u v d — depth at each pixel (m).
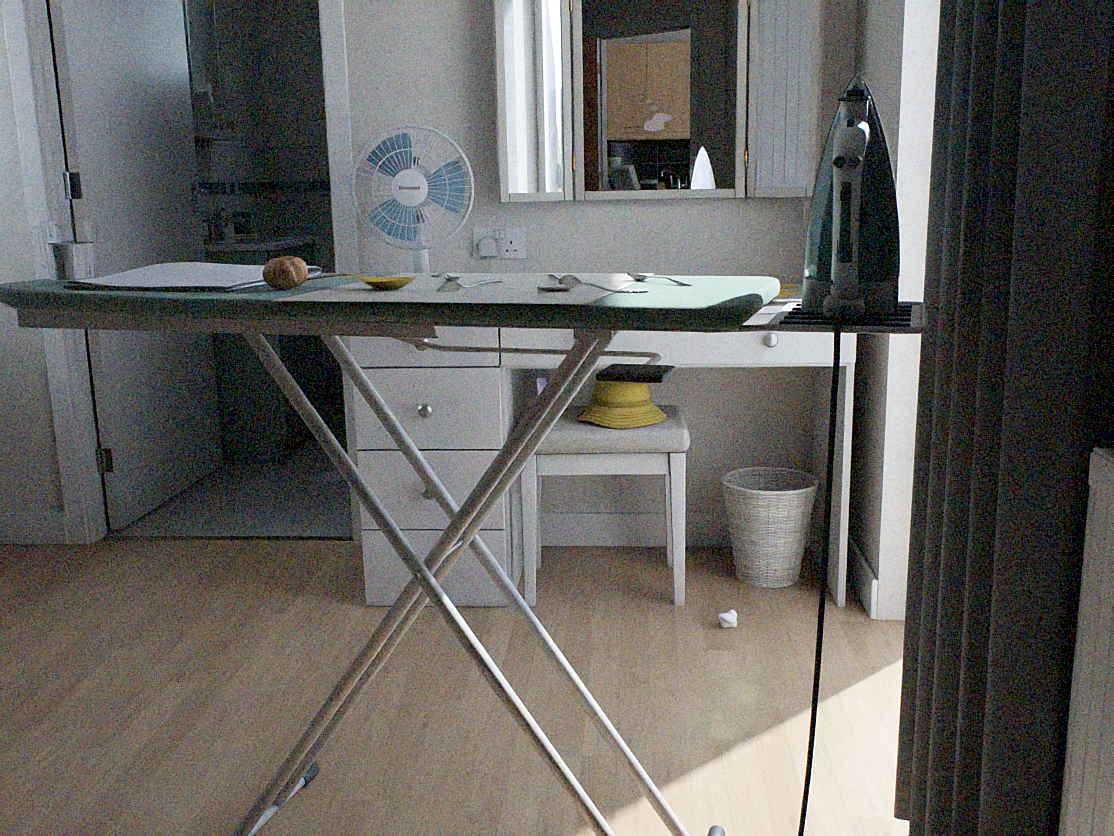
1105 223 1.213
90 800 1.912
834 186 1.233
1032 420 1.220
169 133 3.708
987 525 1.332
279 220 5.240
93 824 1.840
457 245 3.025
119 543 3.292
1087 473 1.276
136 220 3.483
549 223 2.995
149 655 2.499
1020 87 1.222
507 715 2.185
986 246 1.270
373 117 2.964
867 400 2.709
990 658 1.297
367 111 2.962
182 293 1.465
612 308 1.234
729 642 2.506
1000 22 1.217
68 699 2.292
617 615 2.673
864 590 2.682
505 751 2.048
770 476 2.962
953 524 1.419
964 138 1.380
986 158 1.314
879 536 2.581
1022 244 1.189
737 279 1.503
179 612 2.748
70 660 2.482
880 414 2.565
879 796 1.875
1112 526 1.113
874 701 2.212
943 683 1.467
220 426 4.204
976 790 1.406
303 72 5.089
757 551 2.978
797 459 3.094
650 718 2.161
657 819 1.821
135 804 1.897
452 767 1.996
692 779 1.940
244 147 4.855
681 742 2.067
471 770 1.984
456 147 2.679
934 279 1.492
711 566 2.996
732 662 2.403
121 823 1.841
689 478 3.127
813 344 2.540
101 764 2.031
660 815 1.655
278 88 5.112
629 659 2.428
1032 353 1.206
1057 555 1.240
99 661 2.473
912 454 2.523
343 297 1.366
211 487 3.883
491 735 2.108
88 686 2.350
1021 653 1.277
